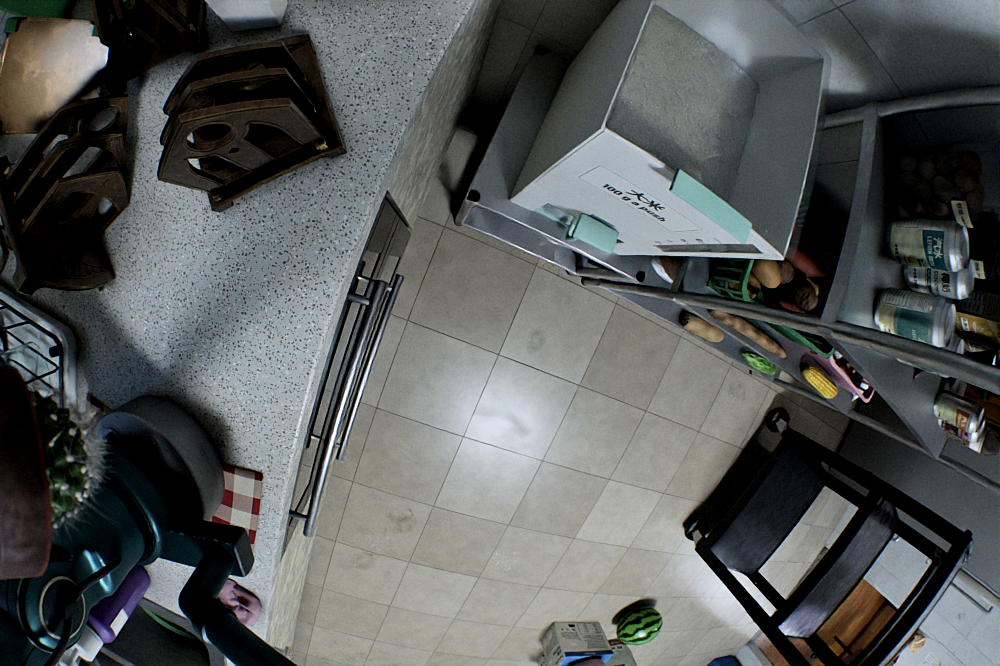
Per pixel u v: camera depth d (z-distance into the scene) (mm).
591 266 1152
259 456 316
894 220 300
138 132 219
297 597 1052
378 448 1216
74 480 63
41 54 106
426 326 1134
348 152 262
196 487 265
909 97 211
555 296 1162
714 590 1727
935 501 901
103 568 149
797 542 1776
